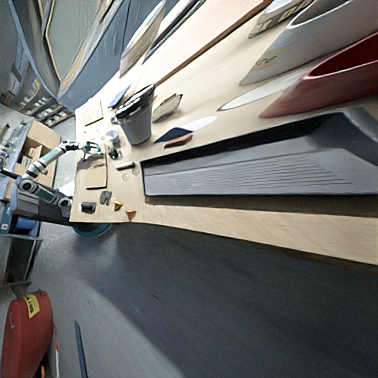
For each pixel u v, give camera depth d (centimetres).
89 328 107.3
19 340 107.8
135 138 48.1
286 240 30.7
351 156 31.2
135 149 52.3
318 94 34.1
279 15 46.6
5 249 163.5
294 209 31.4
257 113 39.0
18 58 186.3
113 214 54.6
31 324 116.7
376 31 38.7
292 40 38.2
